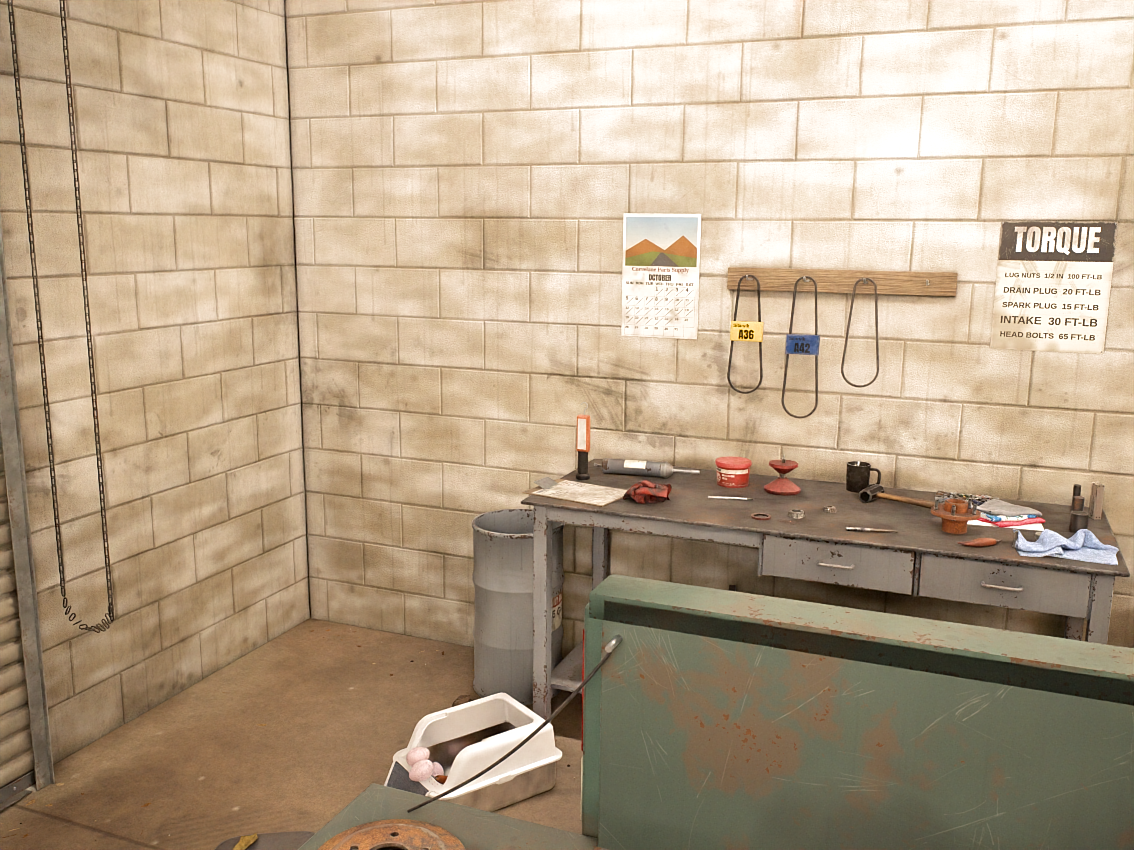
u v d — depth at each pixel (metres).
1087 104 3.185
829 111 3.477
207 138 3.859
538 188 3.928
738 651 1.517
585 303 3.936
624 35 3.698
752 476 3.750
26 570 3.163
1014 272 3.344
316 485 4.577
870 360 3.568
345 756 3.501
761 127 3.571
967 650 1.390
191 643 4.000
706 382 3.808
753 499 3.432
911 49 3.347
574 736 3.652
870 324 3.548
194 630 4.011
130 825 3.089
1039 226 3.293
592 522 3.350
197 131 3.807
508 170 3.960
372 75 4.113
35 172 3.177
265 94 4.143
